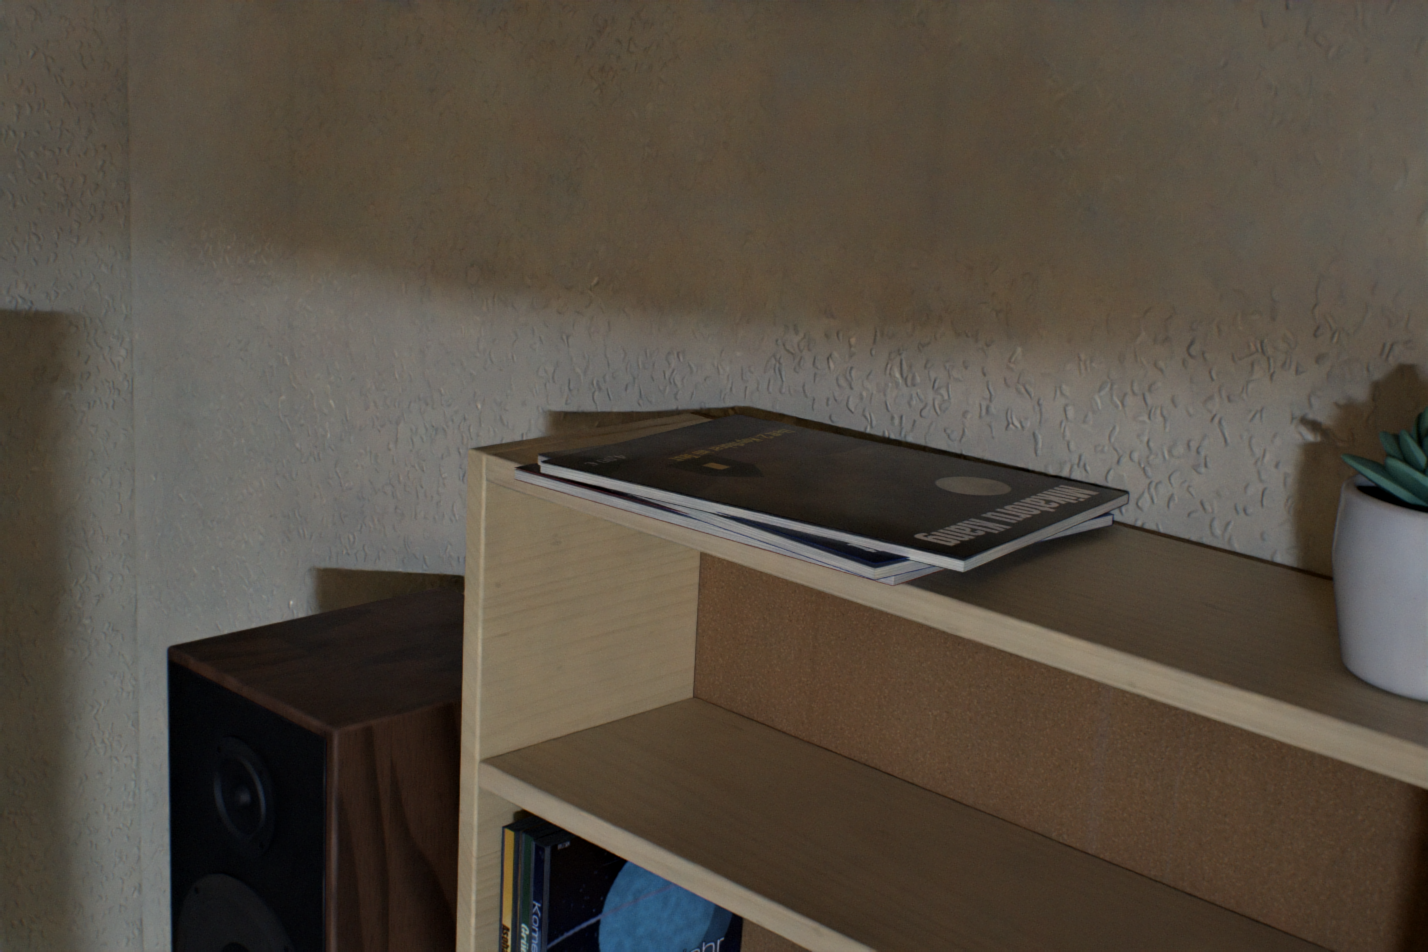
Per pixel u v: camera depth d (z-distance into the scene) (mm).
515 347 1155
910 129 929
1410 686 659
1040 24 871
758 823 917
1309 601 769
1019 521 806
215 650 1047
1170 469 853
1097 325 870
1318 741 647
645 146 1056
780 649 1027
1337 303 789
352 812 964
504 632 969
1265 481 822
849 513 803
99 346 1453
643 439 916
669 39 1033
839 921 824
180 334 1419
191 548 1447
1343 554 672
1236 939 827
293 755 972
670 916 1025
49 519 1453
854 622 988
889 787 967
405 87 1197
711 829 908
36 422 1430
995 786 938
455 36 1157
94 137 1418
